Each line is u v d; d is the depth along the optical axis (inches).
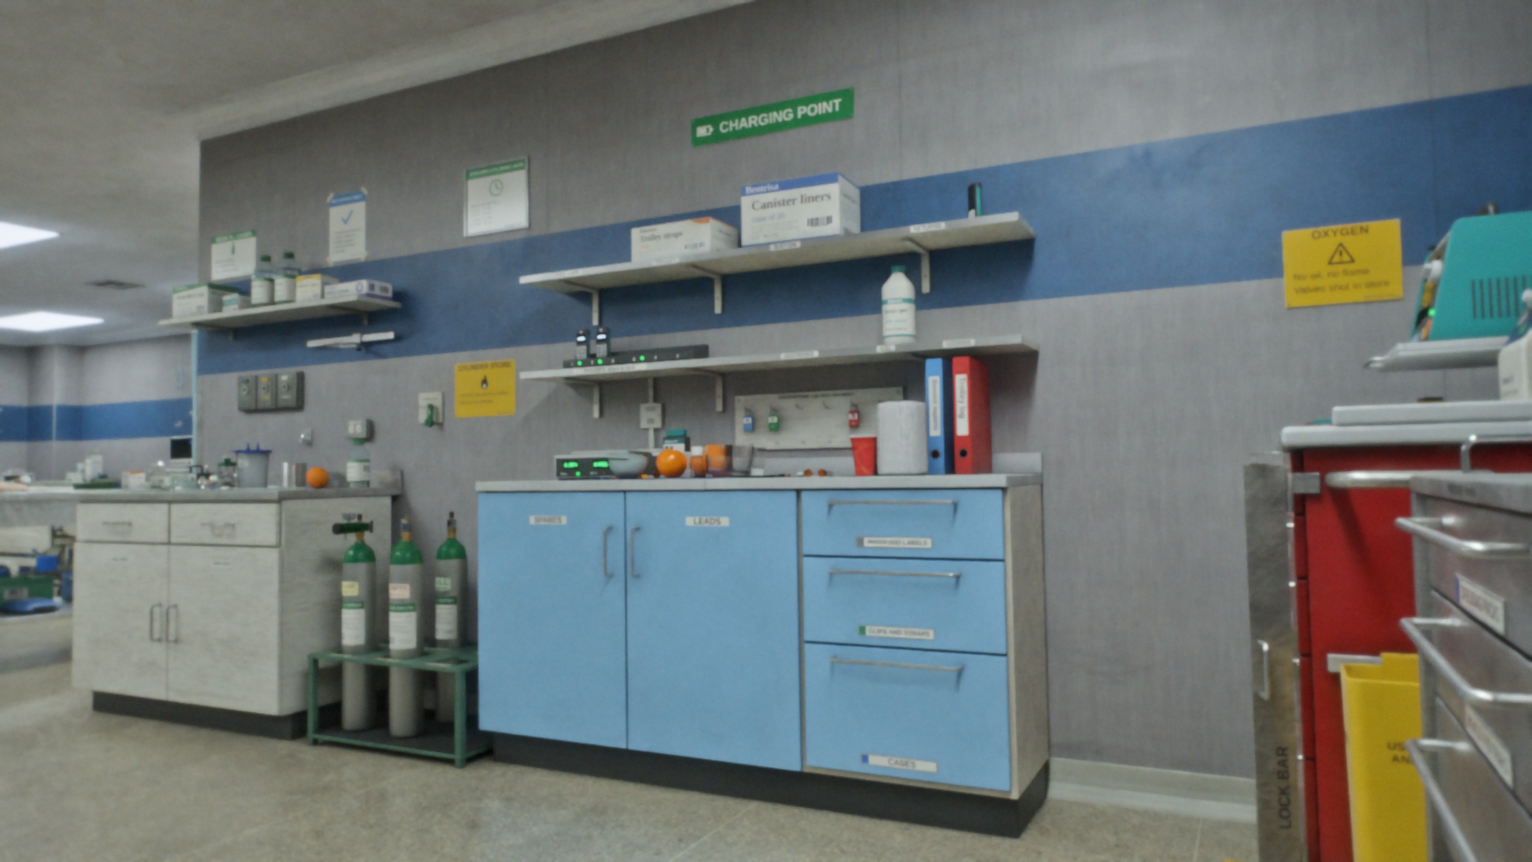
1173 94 107.23
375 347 159.39
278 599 135.87
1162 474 106.35
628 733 114.34
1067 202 111.81
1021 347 108.49
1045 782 110.20
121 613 151.21
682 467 115.76
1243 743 101.98
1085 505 109.76
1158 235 107.39
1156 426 106.79
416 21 144.49
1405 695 53.11
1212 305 104.76
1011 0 115.47
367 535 149.57
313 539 141.06
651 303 136.18
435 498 152.51
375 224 160.39
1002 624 95.75
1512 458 56.33
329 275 164.73
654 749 112.70
